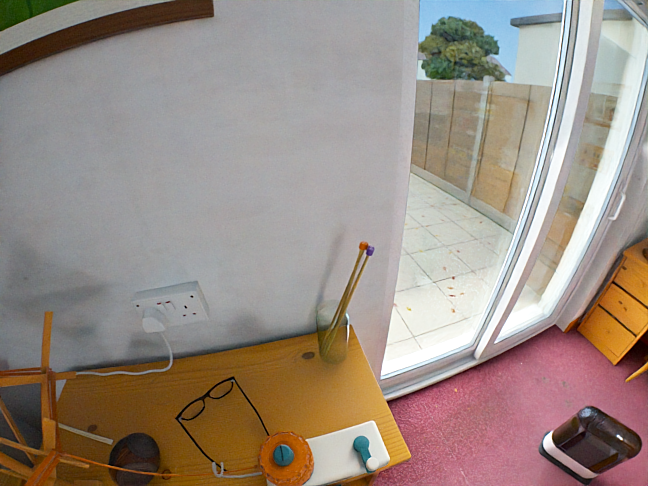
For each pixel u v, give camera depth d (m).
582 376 1.251
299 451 0.331
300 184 0.461
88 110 0.287
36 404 0.539
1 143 0.246
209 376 0.534
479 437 1.082
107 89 0.284
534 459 0.929
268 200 0.459
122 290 0.456
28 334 0.422
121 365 0.556
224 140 0.384
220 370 0.549
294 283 0.575
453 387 1.344
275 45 0.331
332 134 0.430
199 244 0.462
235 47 0.316
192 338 0.575
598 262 1.279
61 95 0.260
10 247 0.326
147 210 0.398
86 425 0.388
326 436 0.404
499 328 1.284
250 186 0.436
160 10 0.244
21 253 0.341
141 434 0.333
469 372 1.415
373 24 0.347
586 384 1.200
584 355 1.374
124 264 0.431
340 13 0.327
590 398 1.119
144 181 0.373
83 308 0.445
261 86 0.358
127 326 0.503
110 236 0.396
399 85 0.413
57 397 0.549
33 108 0.249
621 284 1.216
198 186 0.408
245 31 0.308
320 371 0.554
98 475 0.312
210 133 0.371
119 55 0.267
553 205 0.879
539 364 1.387
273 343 0.620
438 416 1.209
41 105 0.252
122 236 0.404
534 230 0.957
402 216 0.759
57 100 0.260
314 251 0.546
